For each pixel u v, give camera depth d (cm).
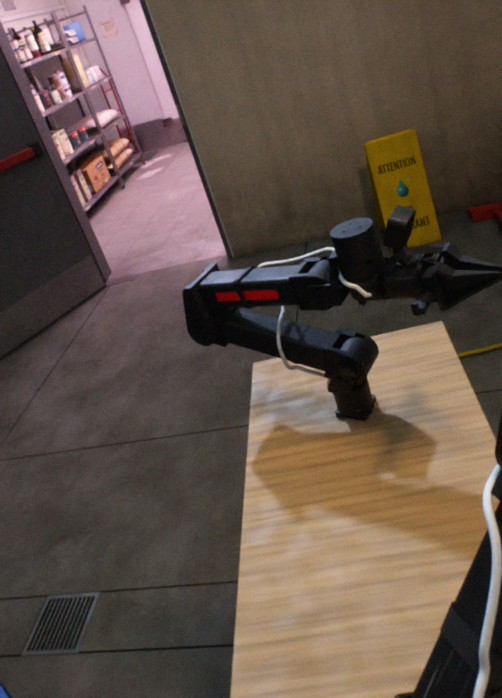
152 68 731.9
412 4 319.5
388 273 83.3
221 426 253.0
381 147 331.7
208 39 341.1
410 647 66.2
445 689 45.3
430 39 326.2
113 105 766.9
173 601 185.9
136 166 730.5
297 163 367.8
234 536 200.9
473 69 330.3
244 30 336.4
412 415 97.2
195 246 441.4
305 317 310.0
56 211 390.9
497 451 45.7
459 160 354.3
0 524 239.7
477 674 43.2
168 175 647.3
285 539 83.4
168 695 161.1
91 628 186.0
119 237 511.8
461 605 45.6
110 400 295.1
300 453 97.1
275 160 368.8
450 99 339.1
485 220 345.7
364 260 83.4
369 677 64.7
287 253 384.8
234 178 377.6
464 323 266.4
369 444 94.4
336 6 324.7
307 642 70.0
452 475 84.7
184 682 162.9
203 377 289.0
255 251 399.4
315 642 69.7
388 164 333.2
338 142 358.6
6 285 368.8
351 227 84.7
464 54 327.4
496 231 330.7
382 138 330.8
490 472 83.3
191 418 263.7
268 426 105.1
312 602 74.1
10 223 368.1
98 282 418.6
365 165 362.9
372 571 75.4
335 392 97.6
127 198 613.9
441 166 357.3
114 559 207.2
